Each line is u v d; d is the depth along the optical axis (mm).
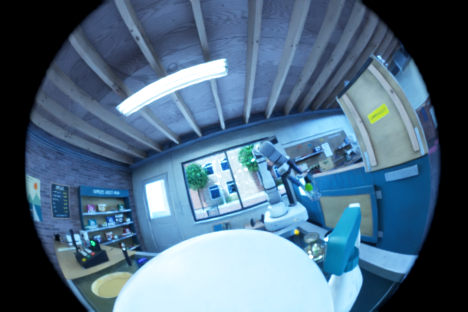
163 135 2177
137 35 318
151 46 550
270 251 69
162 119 1728
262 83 1617
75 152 783
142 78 871
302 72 1383
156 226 2131
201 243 58
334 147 2417
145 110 1261
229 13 464
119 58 463
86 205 865
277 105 2360
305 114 2667
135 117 1374
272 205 780
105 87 631
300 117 2728
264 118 2625
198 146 2615
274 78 1532
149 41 494
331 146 2430
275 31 700
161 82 901
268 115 2396
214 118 2270
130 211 1864
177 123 2004
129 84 834
